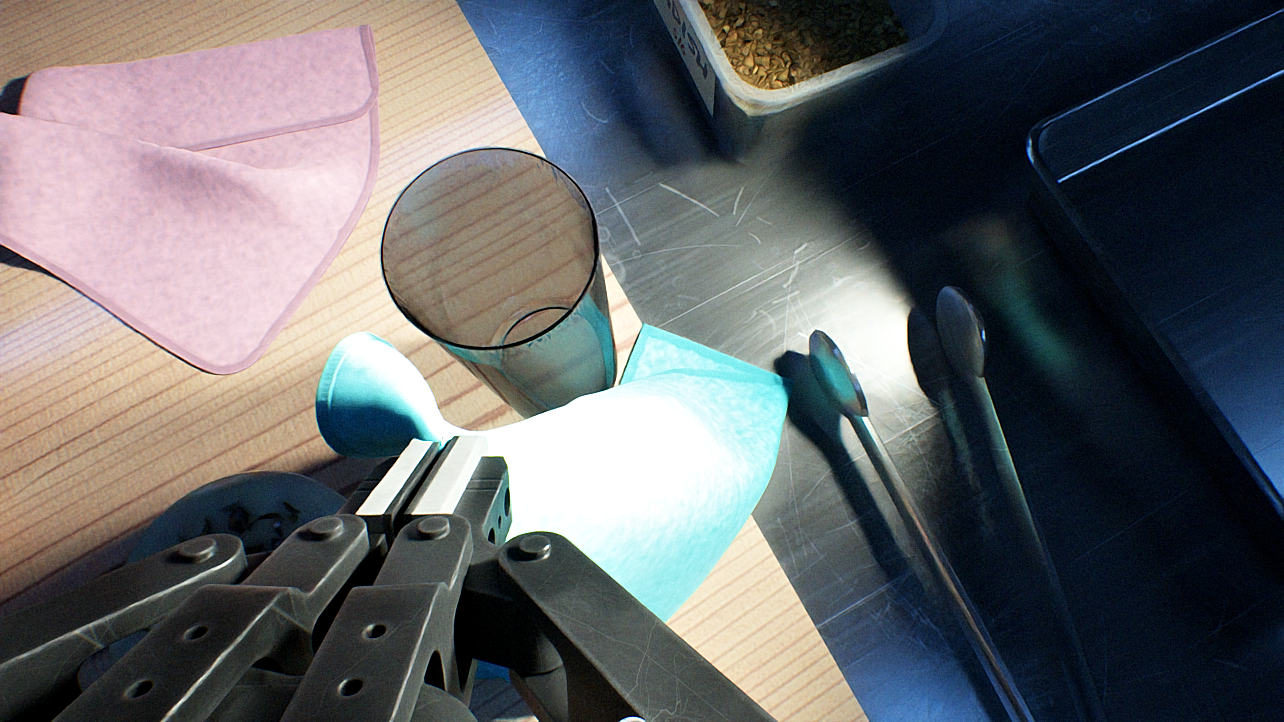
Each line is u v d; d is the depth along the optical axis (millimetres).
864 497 326
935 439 332
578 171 366
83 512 321
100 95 365
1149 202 360
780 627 309
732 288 350
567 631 90
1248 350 342
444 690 94
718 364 339
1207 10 389
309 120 367
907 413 335
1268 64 371
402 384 161
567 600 96
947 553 320
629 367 335
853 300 349
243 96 370
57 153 346
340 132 366
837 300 349
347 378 168
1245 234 356
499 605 106
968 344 316
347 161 361
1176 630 312
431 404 157
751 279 351
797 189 363
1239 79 370
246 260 349
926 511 324
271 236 351
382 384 162
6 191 337
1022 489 301
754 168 366
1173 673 307
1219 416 289
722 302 348
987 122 372
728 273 352
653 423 248
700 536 272
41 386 335
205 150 364
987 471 328
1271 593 315
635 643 88
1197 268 352
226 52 371
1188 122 371
